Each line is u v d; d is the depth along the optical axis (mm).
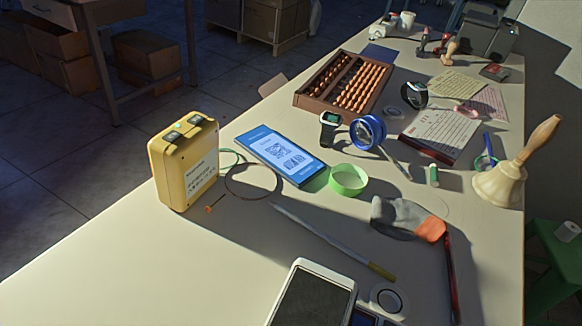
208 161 446
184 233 425
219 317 351
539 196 1388
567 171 1284
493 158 624
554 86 1163
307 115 675
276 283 388
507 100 851
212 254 407
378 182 547
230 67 2801
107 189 1634
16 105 2045
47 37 1996
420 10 5045
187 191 426
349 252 426
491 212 527
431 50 1064
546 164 1309
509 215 527
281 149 564
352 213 487
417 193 538
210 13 3207
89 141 1881
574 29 1058
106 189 1633
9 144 1783
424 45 989
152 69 2172
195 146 403
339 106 656
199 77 2603
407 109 748
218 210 460
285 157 549
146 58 2132
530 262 1571
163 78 2187
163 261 391
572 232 1106
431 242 458
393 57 974
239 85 2587
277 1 2790
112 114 1936
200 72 2667
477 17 1033
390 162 592
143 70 2219
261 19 2956
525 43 1141
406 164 593
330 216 477
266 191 499
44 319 328
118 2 1684
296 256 420
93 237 404
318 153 585
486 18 1038
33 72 2313
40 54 2141
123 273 374
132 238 409
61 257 379
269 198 489
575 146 1226
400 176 566
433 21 4673
